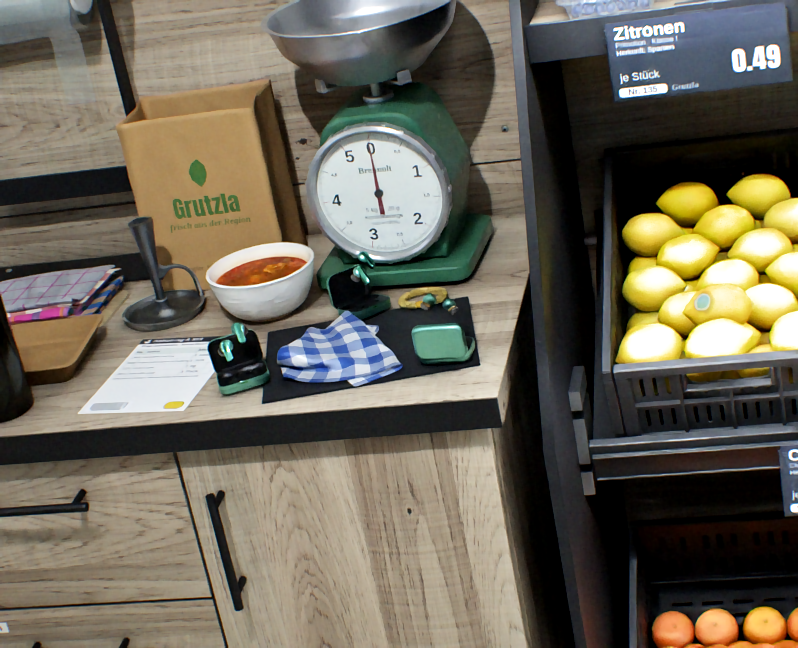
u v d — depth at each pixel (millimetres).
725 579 2521
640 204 2413
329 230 2352
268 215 2418
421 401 2039
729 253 2258
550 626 2370
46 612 2299
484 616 2182
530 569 2253
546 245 2118
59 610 2294
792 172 2343
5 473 2210
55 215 2670
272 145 2459
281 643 2255
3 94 2596
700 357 2076
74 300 2422
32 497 2219
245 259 2404
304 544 2180
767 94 2368
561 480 2070
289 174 2515
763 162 2333
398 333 2219
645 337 2108
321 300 2371
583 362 2364
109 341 2373
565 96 2418
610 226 2254
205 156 2397
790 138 2296
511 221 2512
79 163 2626
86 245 2684
